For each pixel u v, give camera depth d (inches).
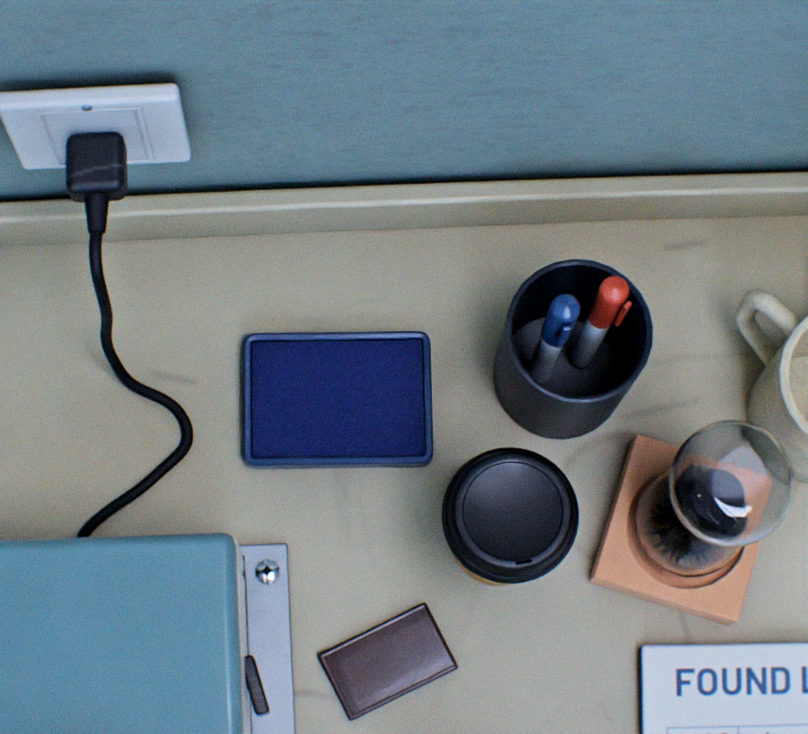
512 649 39.30
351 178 39.91
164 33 32.19
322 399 39.96
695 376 40.84
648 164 39.92
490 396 40.60
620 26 32.85
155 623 34.61
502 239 41.46
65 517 39.70
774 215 41.64
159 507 39.82
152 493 39.88
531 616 39.48
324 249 41.29
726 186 40.04
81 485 39.88
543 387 36.80
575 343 39.60
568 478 40.22
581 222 41.61
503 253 41.38
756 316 41.21
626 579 38.84
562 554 35.91
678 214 41.28
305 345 40.23
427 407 39.92
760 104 36.76
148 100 33.61
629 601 39.61
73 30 31.81
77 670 34.35
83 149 34.61
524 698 39.06
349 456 39.72
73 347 40.60
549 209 40.55
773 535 40.04
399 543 39.78
